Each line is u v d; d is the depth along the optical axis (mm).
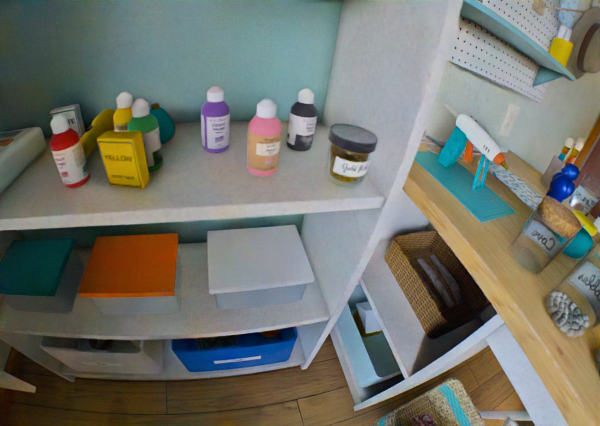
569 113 755
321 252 593
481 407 672
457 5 185
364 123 379
